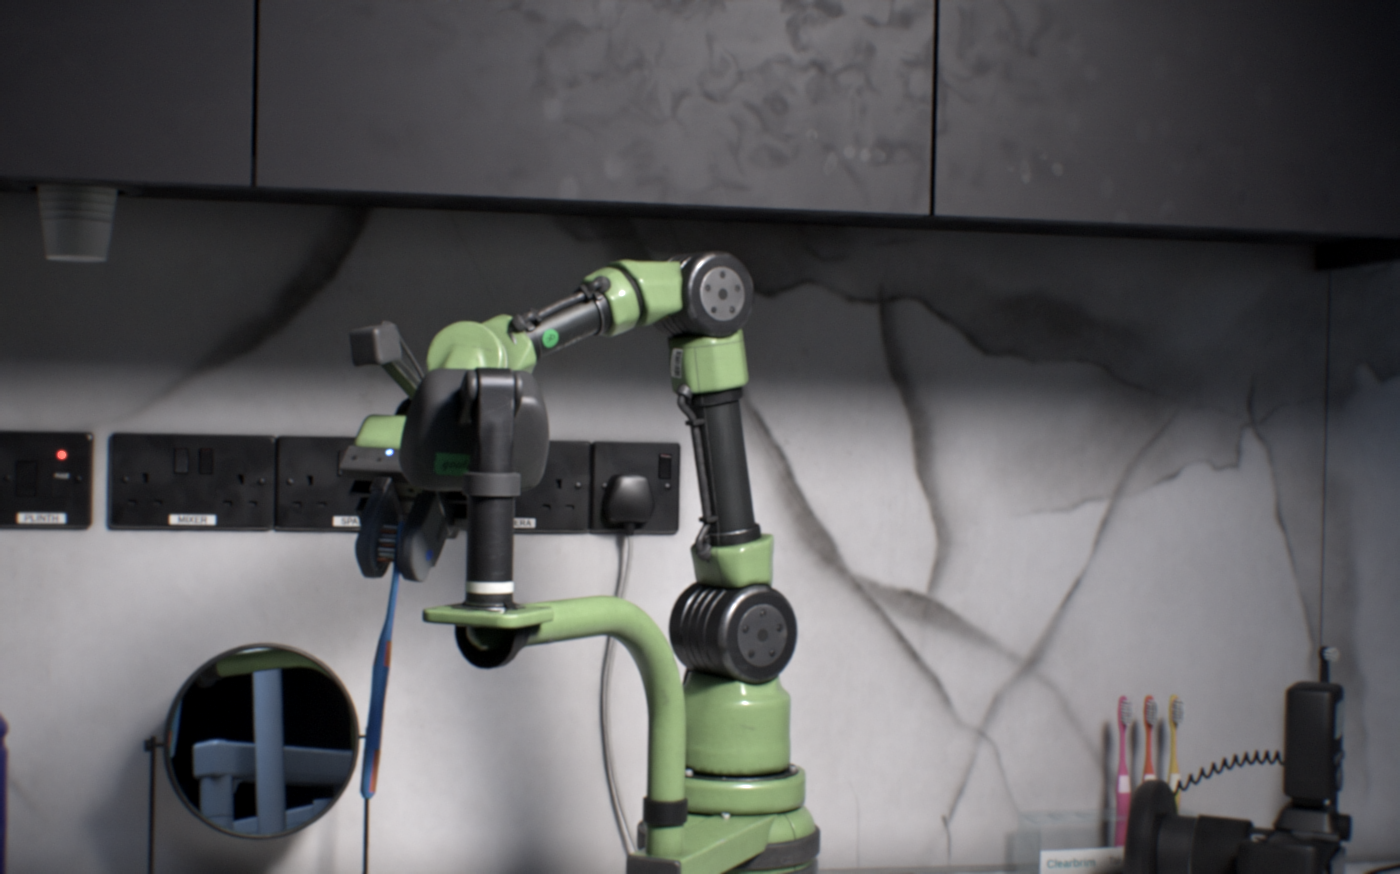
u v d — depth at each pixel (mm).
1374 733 1997
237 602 1773
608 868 1844
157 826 1762
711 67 1494
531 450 1185
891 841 1898
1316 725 1639
